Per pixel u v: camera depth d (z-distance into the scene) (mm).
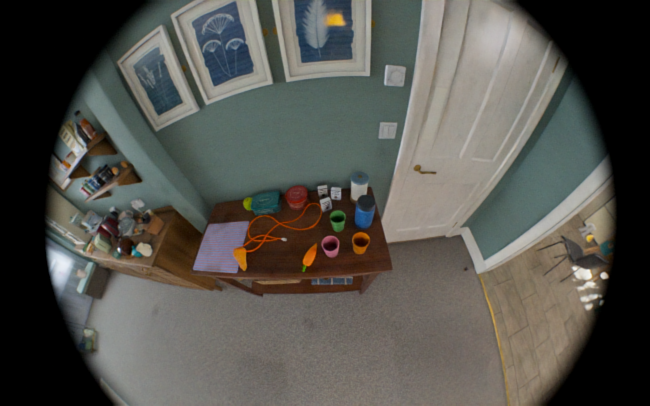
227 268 718
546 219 604
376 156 827
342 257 729
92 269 1145
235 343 1156
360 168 893
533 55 235
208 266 726
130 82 285
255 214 908
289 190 900
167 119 497
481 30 261
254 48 372
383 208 1203
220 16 248
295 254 753
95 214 846
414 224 1446
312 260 705
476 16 223
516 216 894
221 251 777
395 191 1032
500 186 1003
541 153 586
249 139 695
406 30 337
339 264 710
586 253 925
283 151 775
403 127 683
